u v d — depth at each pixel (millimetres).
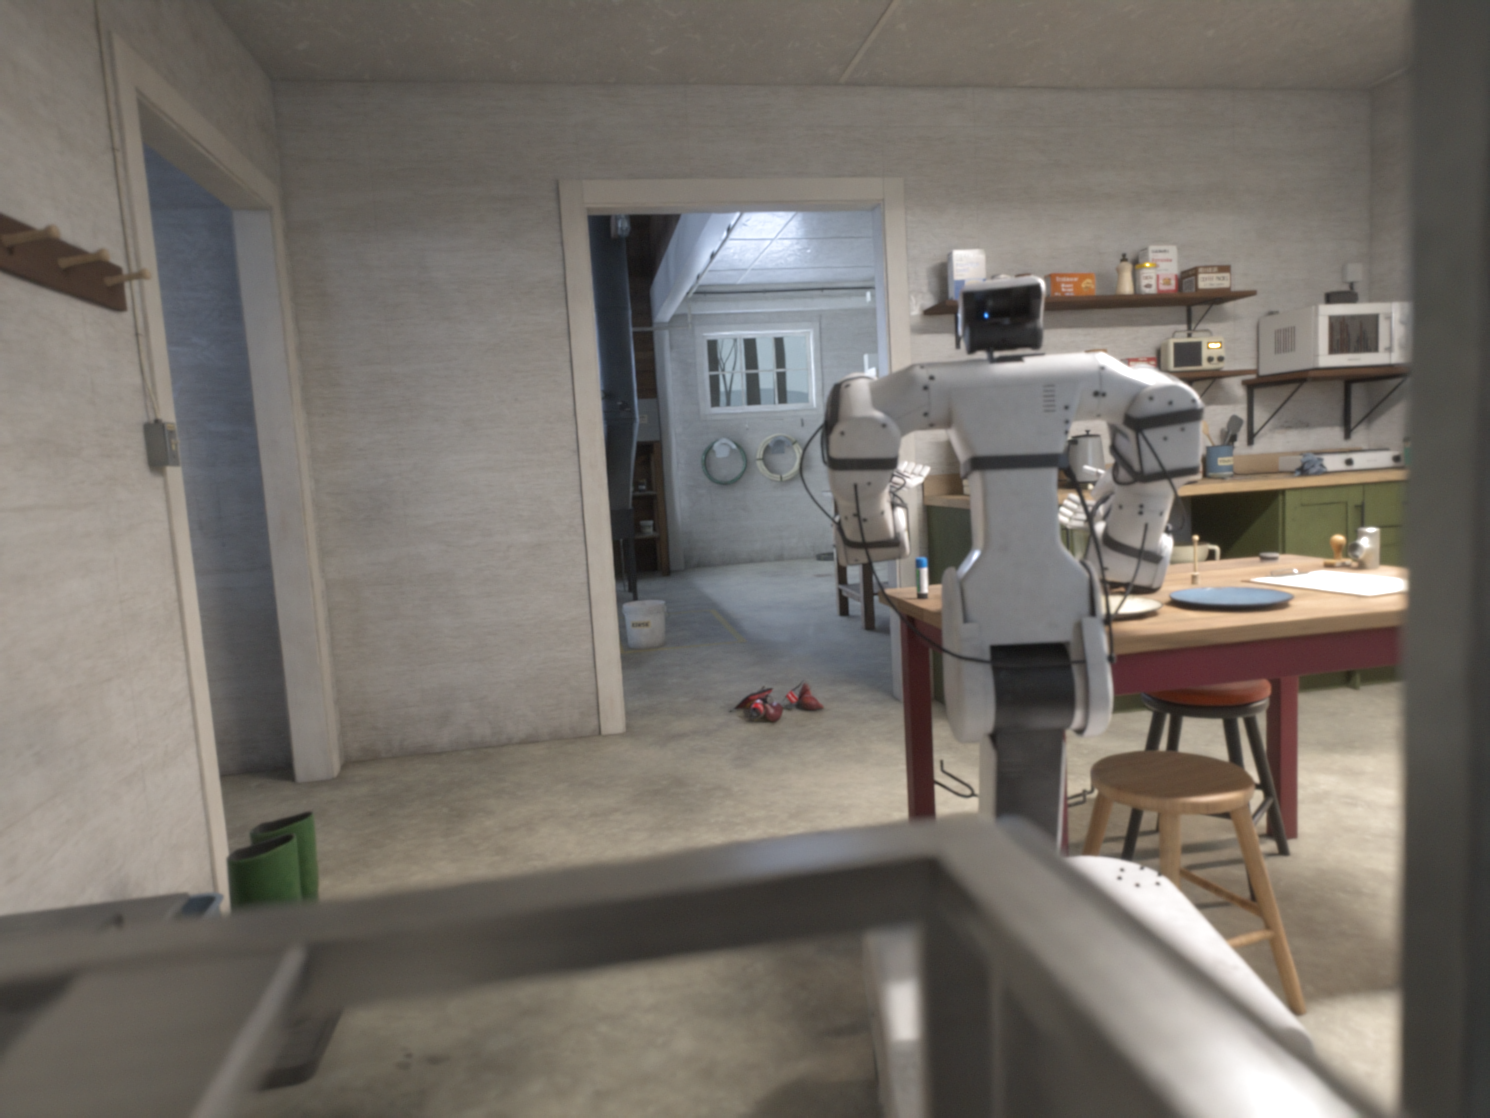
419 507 3773
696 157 3837
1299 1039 240
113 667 2021
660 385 9811
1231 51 3802
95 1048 273
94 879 1880
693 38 3397
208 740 2458
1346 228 4385
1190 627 1691
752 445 10169
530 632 3896
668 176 3824
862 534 1458
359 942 333
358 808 3261
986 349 1453
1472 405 314
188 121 2655
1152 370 1475
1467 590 321
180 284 3547
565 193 3749
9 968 319
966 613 1406
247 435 3636
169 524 2349
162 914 1342
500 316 3760
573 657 3937
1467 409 316
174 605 2346
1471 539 318
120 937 336
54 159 1944
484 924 340
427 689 3844
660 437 9940
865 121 3945
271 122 3498
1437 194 320
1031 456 1402
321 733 3578
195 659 2416
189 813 2338
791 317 10115
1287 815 2559
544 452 3839
